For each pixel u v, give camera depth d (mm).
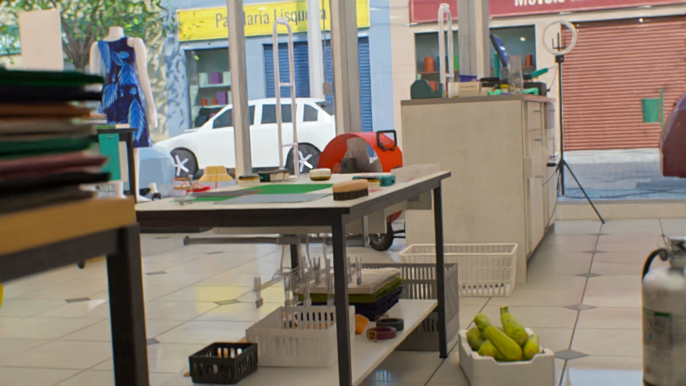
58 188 953
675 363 2350
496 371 2758
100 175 1043
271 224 2129
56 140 982
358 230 2592
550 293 4265
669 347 2353
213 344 2412
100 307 4417
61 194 958
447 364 3121
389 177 2597
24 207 962
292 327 2702
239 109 7905
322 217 2092
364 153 6032
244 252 6116
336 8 7581
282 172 3029
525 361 2851
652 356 2391
